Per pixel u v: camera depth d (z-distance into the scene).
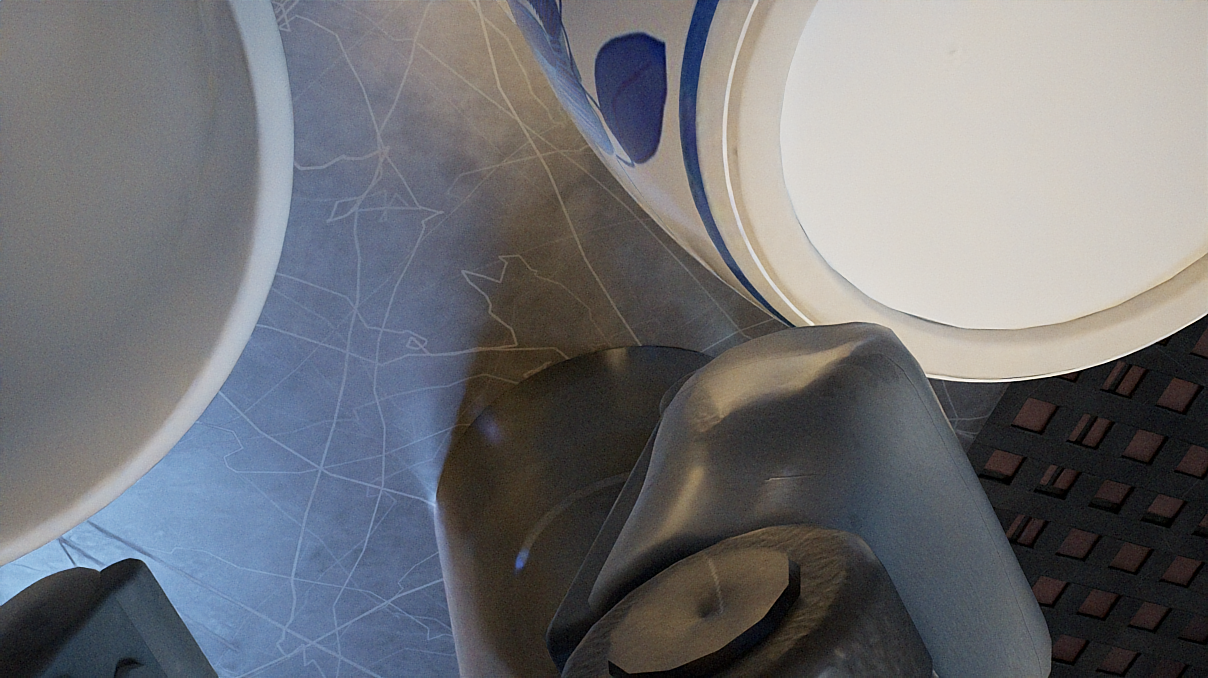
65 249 0.211
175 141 0.201
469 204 0.267
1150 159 0.191
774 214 0.185
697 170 0.185
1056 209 0.192
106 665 0.116
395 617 0.303
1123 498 1.584
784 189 0.184
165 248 0.194
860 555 0.078
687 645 0.077
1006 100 0.185
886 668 0.076
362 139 0.259
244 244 0.178
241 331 0.182
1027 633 0.098
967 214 0.191
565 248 0.273
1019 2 0.180
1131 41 0.184
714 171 0.184
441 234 0.269
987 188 0.190
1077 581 1.616
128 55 0.217
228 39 0.169
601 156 0.211
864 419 0.092
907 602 0.086
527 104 0.261
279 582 0.295
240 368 0.275
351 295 0.271
